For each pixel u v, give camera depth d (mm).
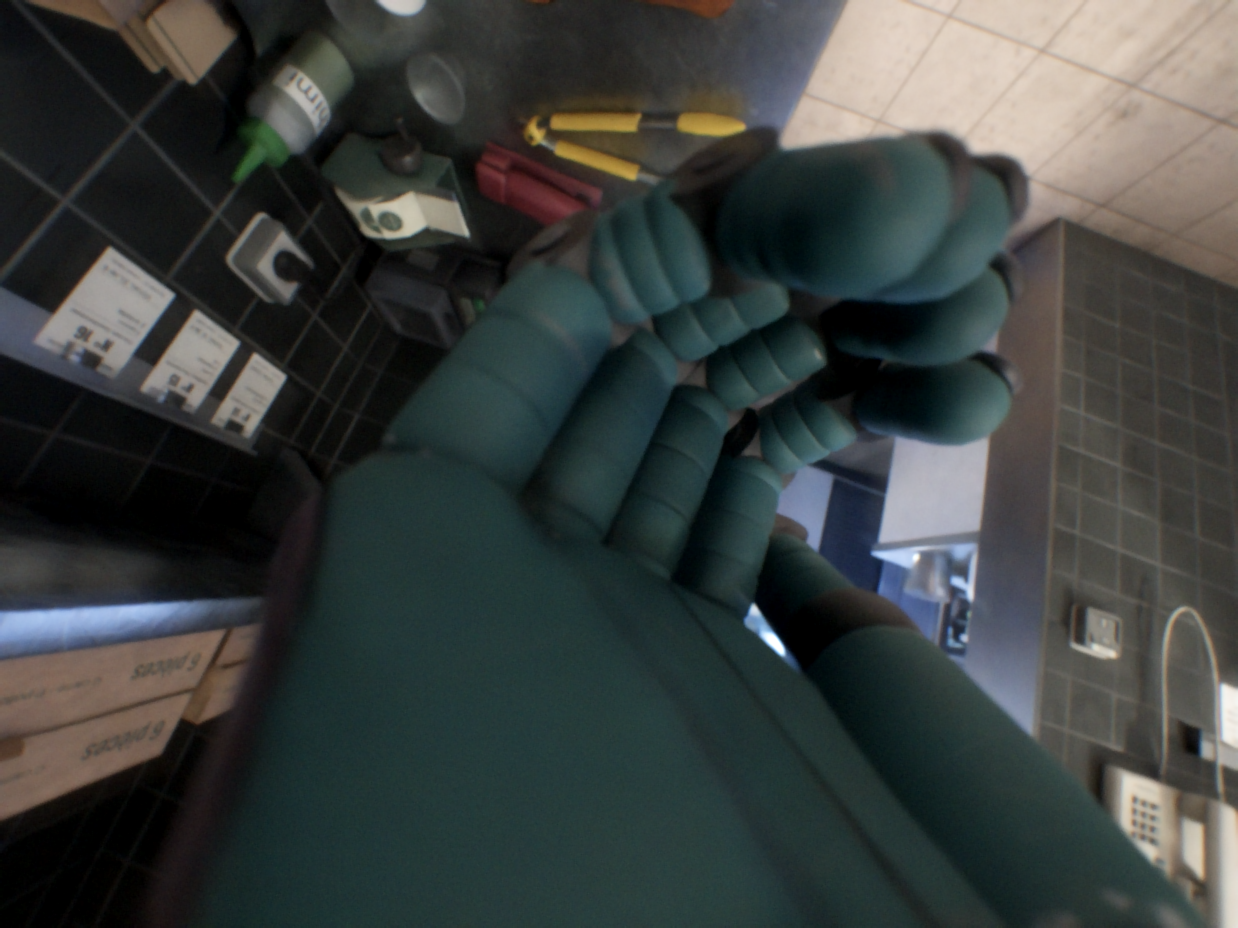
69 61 319
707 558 77
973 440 59
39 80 308
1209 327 1003
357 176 517
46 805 503
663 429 74
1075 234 1046
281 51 451
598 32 352
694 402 76
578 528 53
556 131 450
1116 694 761
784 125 370
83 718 249
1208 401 946
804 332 66
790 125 1094
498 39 383
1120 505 860
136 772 621
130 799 620
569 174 496
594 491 55
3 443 362
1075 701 753
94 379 406
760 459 85
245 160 409
